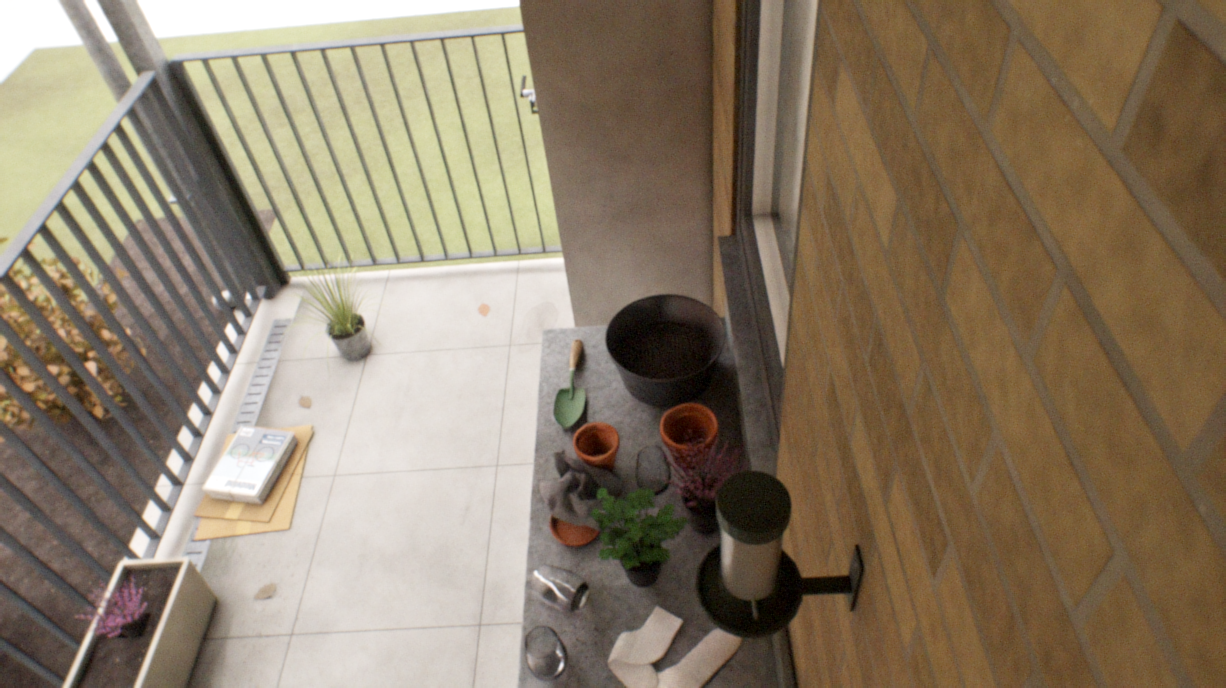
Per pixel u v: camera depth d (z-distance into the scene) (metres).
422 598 2.655
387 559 2.765
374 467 3.033
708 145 2.546
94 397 2.917
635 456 1.936
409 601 2.652
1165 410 0.334
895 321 0.705
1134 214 0.346
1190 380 0.317
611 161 2.585
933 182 0.588
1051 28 0.406
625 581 1.720
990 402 0.512
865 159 0.767
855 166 0.806
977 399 0.532
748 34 1.676
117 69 2.869
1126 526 0.369
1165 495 0.338
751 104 1.771
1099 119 0.368
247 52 2.992
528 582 1.738
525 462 2.988
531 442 3.048
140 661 2.356
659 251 2.851
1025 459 0.467
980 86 0.495
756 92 1.751
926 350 0.628
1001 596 0.516
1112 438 0.375
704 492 1.629
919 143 0.612
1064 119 0.399
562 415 2.013
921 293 0.631
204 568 2.804
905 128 0.643
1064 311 0.411
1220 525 0.306
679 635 1.631
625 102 2.437
